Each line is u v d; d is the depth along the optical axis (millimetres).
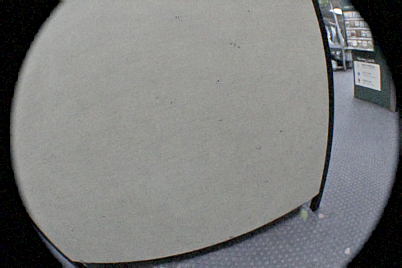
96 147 361
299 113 467
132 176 406
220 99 398
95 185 388
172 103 375
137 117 366
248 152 463
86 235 433
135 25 299
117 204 421
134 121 367
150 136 386
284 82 423
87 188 385
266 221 597
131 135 374
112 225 441
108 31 286
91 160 366
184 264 614
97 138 355
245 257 594
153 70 342
